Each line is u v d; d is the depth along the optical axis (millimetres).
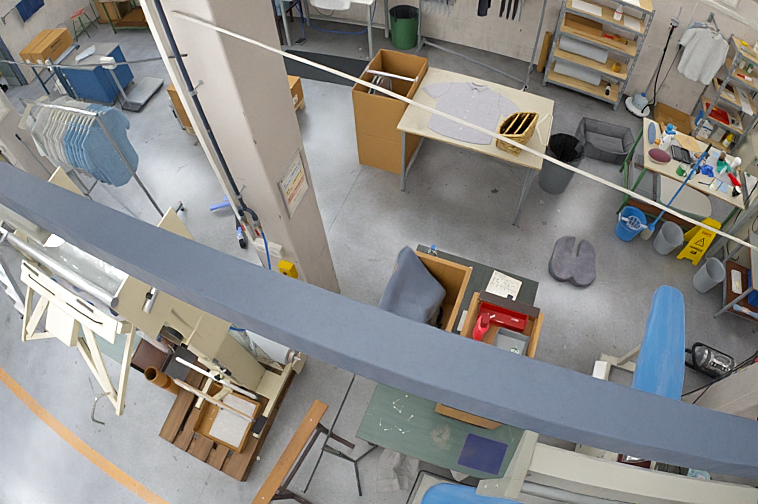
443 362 440
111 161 3299
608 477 1141
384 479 3155
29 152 3766
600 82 5077
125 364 1419
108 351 2878
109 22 6748
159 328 1563
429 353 445
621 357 3421
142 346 3437
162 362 3369
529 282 3064
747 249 3580
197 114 1819
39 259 1343
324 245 3165
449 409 2342
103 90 5113
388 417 2659
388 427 2628
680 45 4093
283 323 466
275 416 3415
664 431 385
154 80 5469
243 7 1418
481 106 3762
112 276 1368
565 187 4315
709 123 4467
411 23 5209
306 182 2513
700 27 3659
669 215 3993
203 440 3185
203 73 1563
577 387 419
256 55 1626
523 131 3570
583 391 416
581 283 3824
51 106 2998
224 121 1797
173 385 3301
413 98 3832
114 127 3204
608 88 4942
